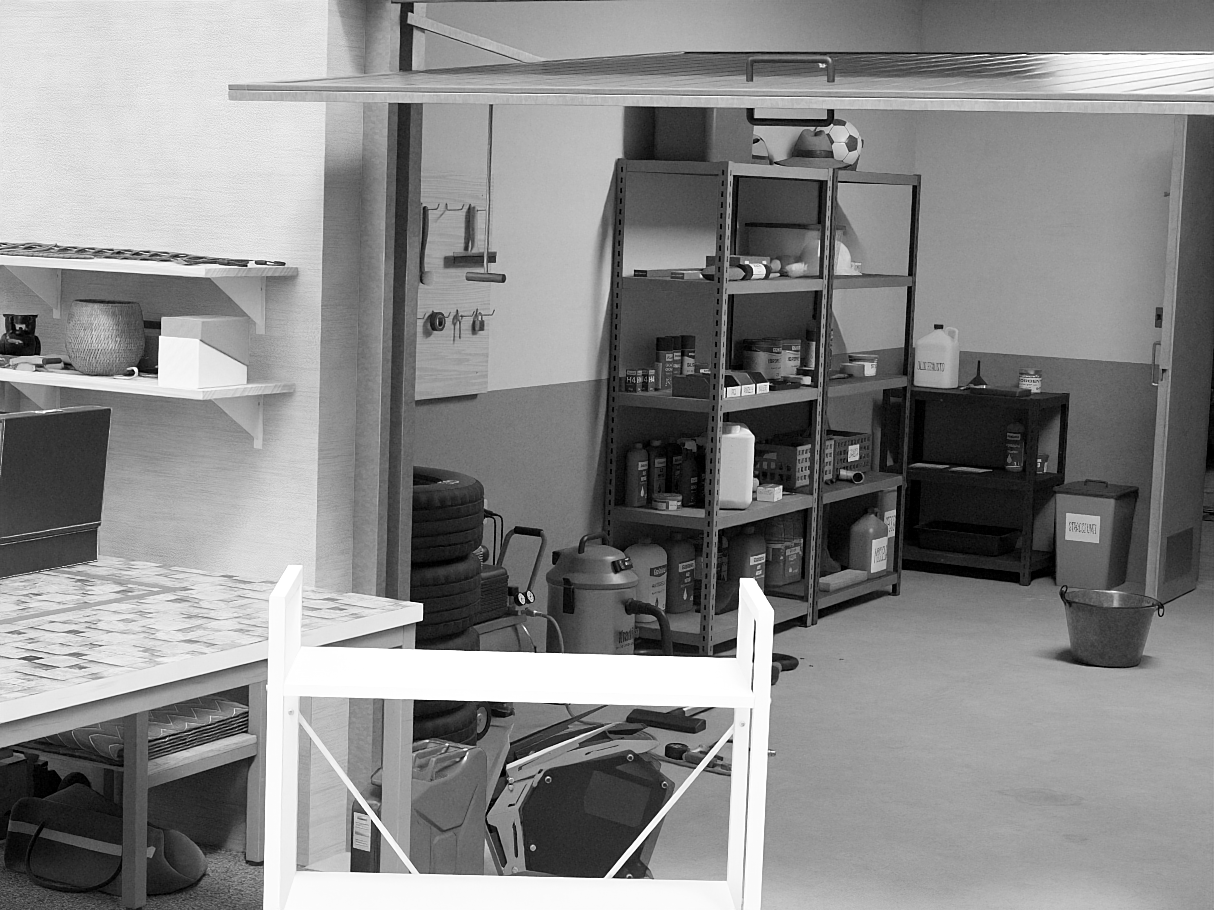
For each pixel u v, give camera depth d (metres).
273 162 5.477
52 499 4.698
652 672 3.033
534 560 7.977
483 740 6.936
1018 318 10.523
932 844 5.982
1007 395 10.160
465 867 5.133
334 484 5.550
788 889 5.546
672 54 6.537
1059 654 8.607
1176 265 9.465
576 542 8.224
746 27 9.059
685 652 8.389
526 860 5.361
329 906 3.005
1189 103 3.904
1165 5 10.072
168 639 4.069
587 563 7.617
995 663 8.393
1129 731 7.369
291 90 4.842
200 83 5.568
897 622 9.147
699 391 8.202
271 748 2.890
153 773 5.205
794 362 9.282
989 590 9.992
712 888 3.145
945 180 10.645
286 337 5.499
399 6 5.485
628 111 8.286
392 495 5.685
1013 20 10.421
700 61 5.936
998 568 10.201
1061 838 6.083
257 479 5.578
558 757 5.312
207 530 5.668
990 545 10.291
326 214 5.428
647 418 8.615
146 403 5.734
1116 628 8.334
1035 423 10.059
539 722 7.198
